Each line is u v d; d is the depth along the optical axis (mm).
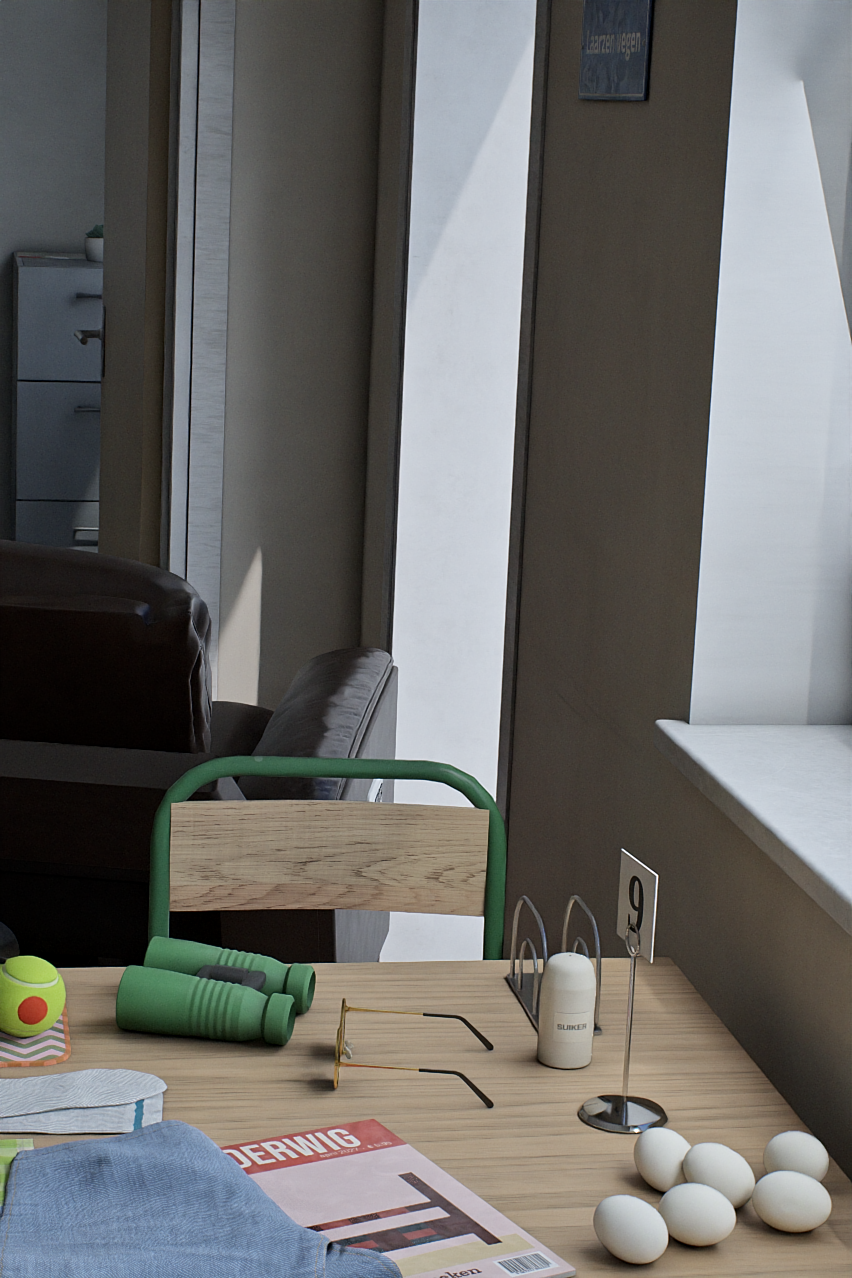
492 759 4340
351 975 2287
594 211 2913
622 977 2314
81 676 3294
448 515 4235
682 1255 1755
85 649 3273
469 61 4081
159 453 4604
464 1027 2171
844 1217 1827
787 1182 1787
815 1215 1780
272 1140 1906
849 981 2064
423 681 4289
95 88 7336
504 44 4085
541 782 3163
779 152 2413
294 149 4409
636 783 2718
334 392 4512
